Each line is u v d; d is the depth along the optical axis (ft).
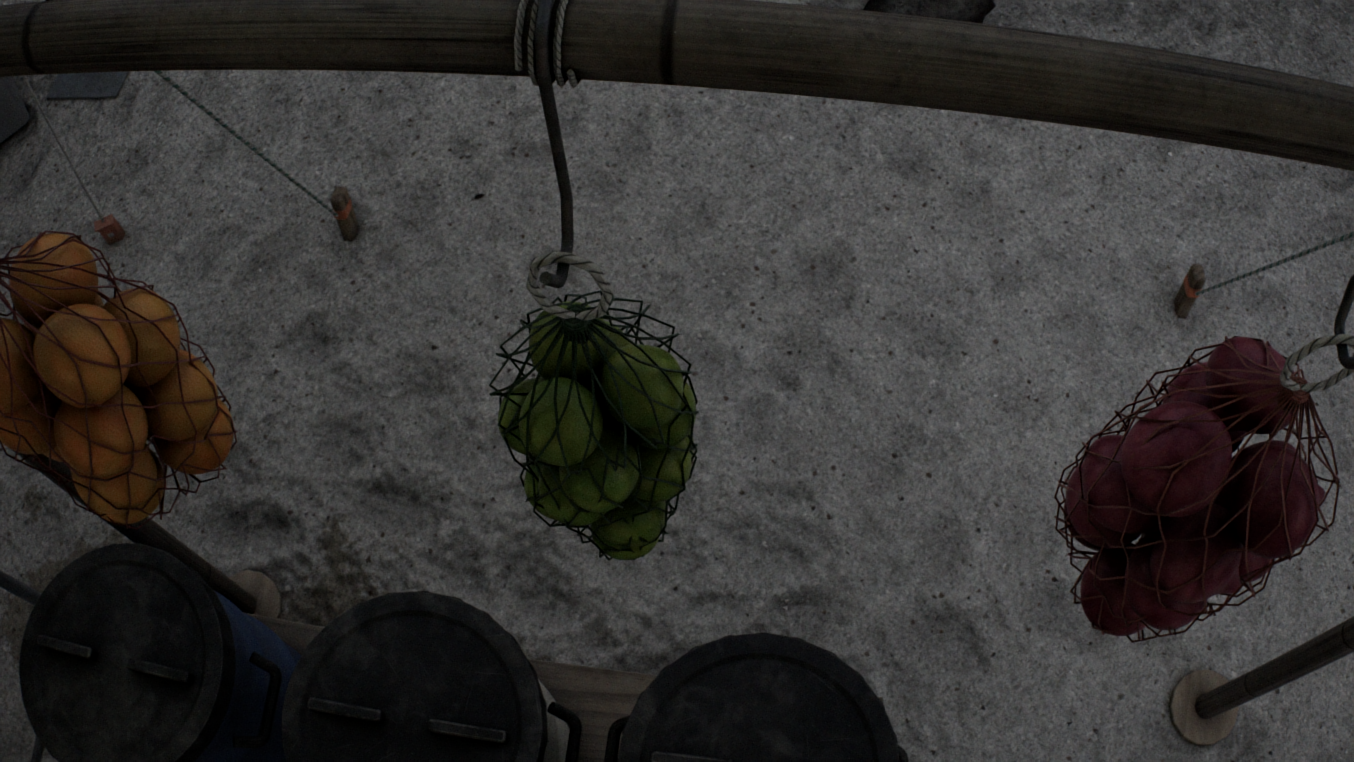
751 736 4.033
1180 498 1.930
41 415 2.312
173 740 4.035
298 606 6.212
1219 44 8.010
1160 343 6.817
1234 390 2.003
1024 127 7.628
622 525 2.343
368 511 6.480
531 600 6.212
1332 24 8.152
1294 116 1.336
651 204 7.402
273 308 7.143
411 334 7.014
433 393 6.820
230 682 4.233
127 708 4.105
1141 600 2.215
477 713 4.099
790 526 6.364
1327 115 1.329
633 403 2.025
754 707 4.083
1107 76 1.357
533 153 7.634
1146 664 5.895
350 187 7.568
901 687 5.917
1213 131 1.371
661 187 7.463
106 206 7.616
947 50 1.374
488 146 7.678
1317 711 5.679
